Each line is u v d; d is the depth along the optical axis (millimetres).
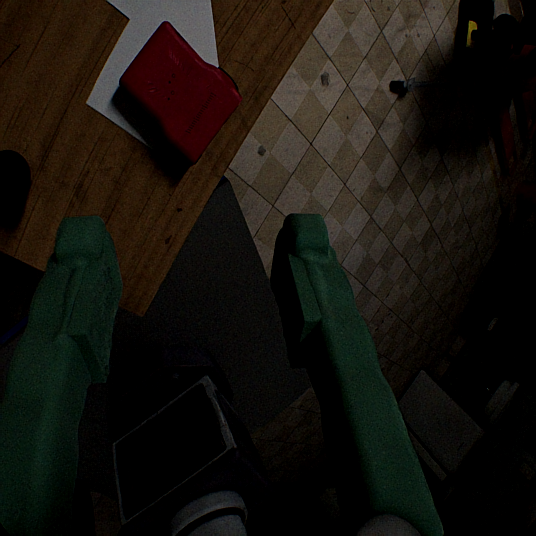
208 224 472
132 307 321
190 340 541
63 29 200
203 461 387
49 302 79
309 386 774
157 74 221
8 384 62
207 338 558
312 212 1557
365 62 1355
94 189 259
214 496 376
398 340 2541
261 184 1362
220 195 463
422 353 2921
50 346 70
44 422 57
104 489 589
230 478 391
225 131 295
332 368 80
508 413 2622
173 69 224
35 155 224
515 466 2401
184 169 291
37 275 1052
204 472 376
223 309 549
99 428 521
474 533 2412
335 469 72
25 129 213
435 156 1853
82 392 76
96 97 230
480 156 2118
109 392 503
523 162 2548
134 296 317
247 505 447
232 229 495
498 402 2476
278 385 711
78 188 252
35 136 219
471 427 2436
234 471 387
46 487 50
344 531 55
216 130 253
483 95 1870
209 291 520
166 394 494
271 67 290
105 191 264
